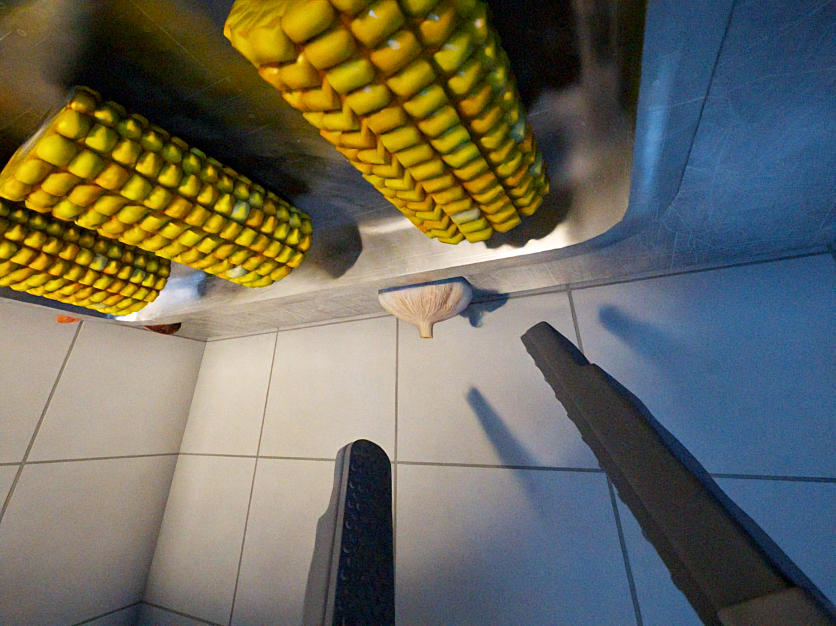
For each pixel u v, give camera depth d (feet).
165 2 0.309
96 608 1.072
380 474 0.531
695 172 0.524
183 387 1.422
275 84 0.246
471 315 1.062
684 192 0.569
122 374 1.254
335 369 1.197
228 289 0.737
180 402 1.400
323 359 1.235
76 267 0.561
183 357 1.446
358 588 0.383
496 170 0.329
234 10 0.242
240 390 1.346
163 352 1.385
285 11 0.197
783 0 0.313
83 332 1.185
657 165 0.338
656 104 0.274
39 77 0.375
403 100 0.248
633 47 0.245
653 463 0.255
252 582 1.030
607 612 0.696
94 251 0.584
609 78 0.311
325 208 0.600
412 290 0.728
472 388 0.976
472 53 0.252
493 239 0.535
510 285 0.940
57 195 0.339
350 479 0.487
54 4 0.310
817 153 0.488
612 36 0.273
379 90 0.234
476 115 0.269
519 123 0.316
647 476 0.251
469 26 0.236
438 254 0.565
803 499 0.645
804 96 0.404
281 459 1.150
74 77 0.375
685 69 0.247
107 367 1.221
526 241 0.514
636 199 0.389
